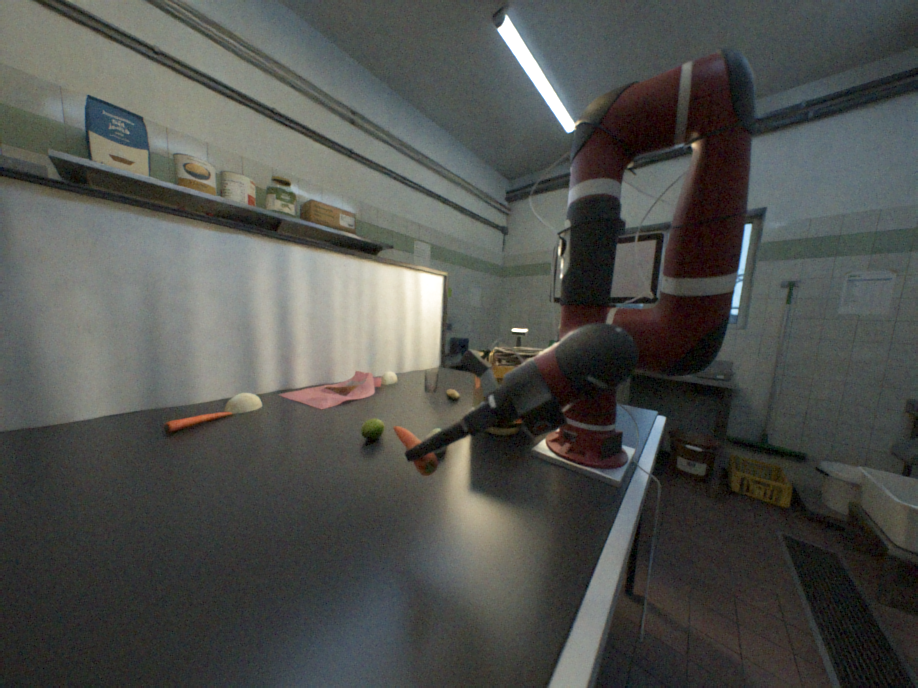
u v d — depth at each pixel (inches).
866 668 42.43
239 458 26.31
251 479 23.21
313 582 14.75
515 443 32.58
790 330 87.78
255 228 42.61
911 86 71.48
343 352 56.57
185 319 38.50
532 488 24.00
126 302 34.62
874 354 78.18
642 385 113.94
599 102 18.42
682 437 99.84
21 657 11.25
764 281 90.83
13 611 12.84
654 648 42.63
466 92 92.90
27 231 29.12
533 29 71.98
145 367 36.43
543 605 14.19
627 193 114.51
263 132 69.04
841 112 80.12
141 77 54.35
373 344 61.86
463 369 109.86
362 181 89.00
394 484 23.51
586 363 14.07
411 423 36.90
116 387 34.82
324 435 32.02
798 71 80.13
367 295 59.51
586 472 26.41
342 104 80.59
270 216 62.33
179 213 36.39
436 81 89.24
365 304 59.39
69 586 14.02
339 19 72.21
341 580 14.93
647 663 40.70
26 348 29.74
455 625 13.06
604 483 25.37
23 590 13.76
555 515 20.81
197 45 59.39
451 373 71.08
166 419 34.21
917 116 72.75
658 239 24.68
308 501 20.90
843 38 70.98
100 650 11.55
